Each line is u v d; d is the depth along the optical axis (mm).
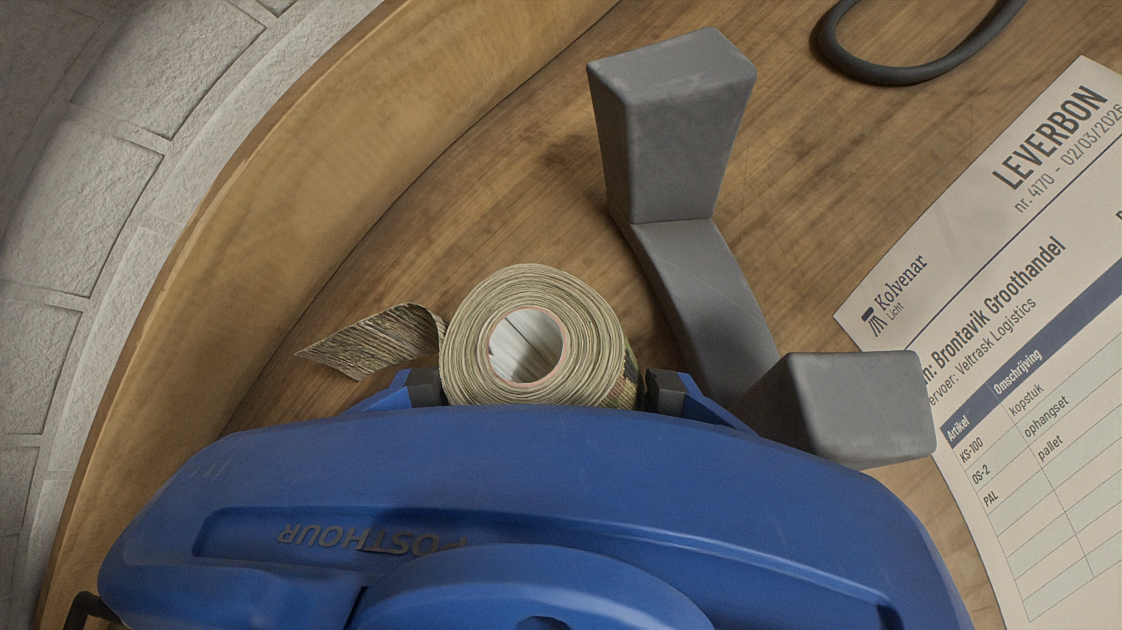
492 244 124
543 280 65
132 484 289
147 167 123
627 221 60
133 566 78
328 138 99
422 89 65
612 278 90
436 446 68
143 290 201
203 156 127
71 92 62
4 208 111
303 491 80
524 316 77
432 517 63
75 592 381
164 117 95
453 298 151
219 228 138
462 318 91
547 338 84
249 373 244
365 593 56
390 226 156
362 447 79
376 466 73
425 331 125
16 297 164
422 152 110
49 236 138
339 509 73
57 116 73
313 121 88
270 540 80
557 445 54
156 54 53
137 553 86
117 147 104
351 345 149
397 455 72
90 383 249
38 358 208
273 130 91
